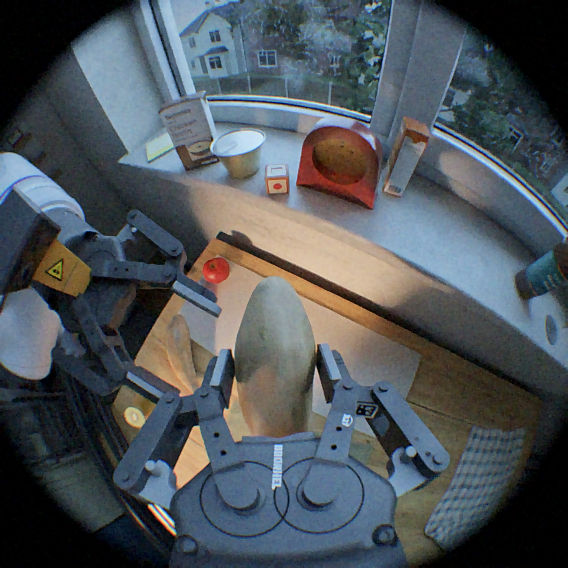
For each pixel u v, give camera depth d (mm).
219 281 478
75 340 106
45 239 57
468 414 331
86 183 648
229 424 380
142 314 1266
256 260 530
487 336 312
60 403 789
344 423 71
